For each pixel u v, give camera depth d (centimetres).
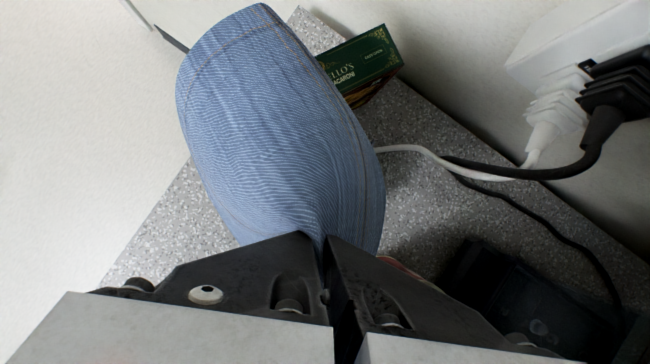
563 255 43.9
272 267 8.4
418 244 41.8
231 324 5.5
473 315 7.9
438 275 42.1
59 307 5.1
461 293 38.2
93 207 123.1
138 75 124.7
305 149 14.4
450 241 42.3
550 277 43.7
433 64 38.3
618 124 17.8
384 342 5.9
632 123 28.5
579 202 46.2
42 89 121.2
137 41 124.7
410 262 41.7
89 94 122.9
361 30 41.1
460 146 42.4
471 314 8.0
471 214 42.6
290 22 40.1
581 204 46.4
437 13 30.9
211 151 18.1
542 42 22.1
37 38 121.1
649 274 45.3
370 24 38.8
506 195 43.1
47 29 121.4
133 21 124.5
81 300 5.3
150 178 125.2
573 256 44.1
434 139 42.0
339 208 14.1
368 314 7.0
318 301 7.1
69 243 122.3
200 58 19.5
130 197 124.5
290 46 18.9
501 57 30.9
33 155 121.0
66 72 122.1
